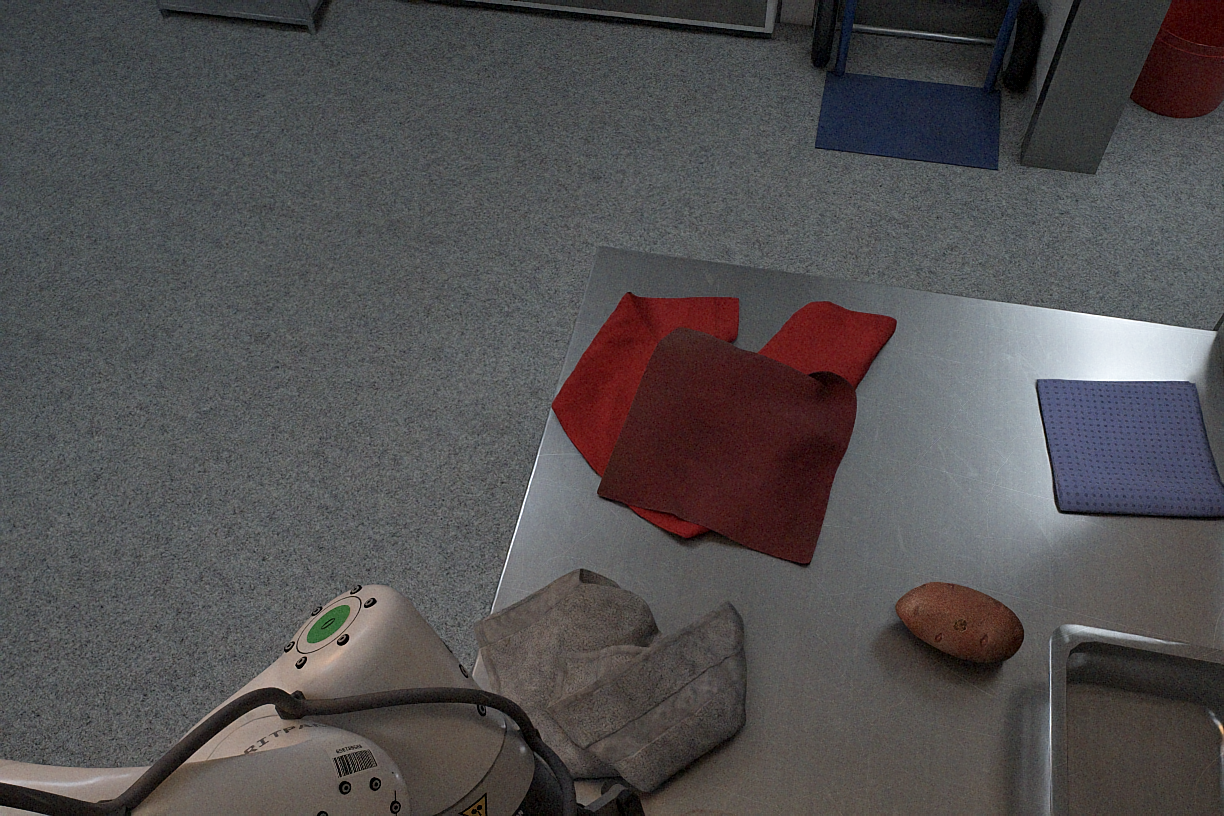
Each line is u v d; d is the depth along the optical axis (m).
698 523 1.002
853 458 1.050
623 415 1.081
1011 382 1.094
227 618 1.934
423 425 2.151
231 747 0.497
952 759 0.888
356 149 2.598
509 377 2.210
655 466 1.034
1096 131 2.385
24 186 2.561
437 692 0.530
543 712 0.905
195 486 2.088
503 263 2.382
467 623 1.915
